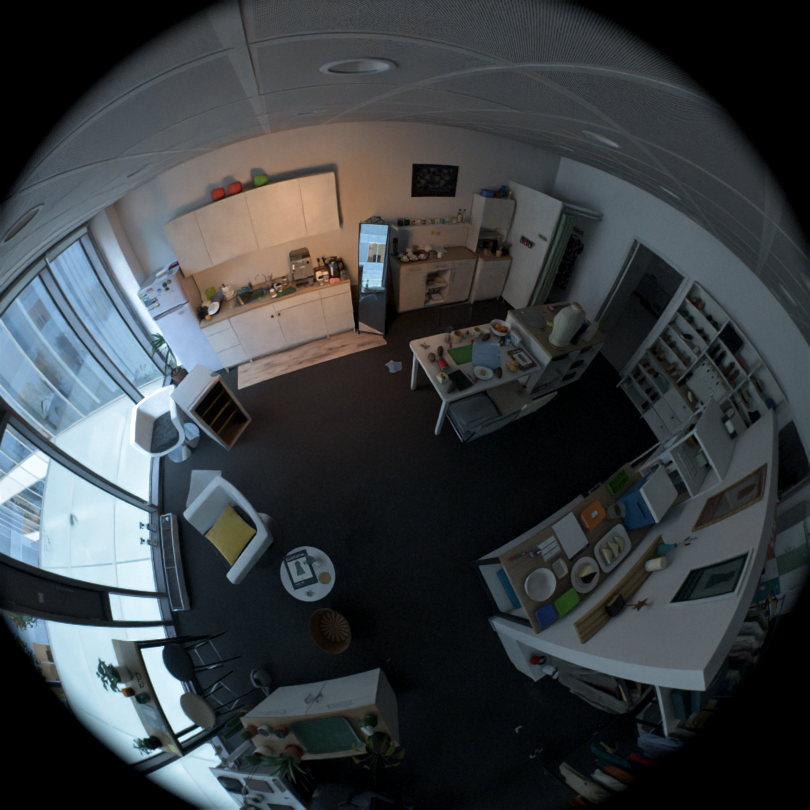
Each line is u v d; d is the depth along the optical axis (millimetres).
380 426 2985
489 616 1868
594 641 704
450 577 2102
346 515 2425
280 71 259
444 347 2653
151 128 255
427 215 3240
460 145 2398
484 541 2285
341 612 1901
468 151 2493
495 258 3642
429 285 3922
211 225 2030
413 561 2192
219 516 1934
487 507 2476
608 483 1662
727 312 1398
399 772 836
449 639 1763
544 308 2918
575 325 2180
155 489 2310
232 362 3305
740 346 1265
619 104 185
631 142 405
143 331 2618
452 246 3817
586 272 3501
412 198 2954
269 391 3240
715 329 1560
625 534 1399
